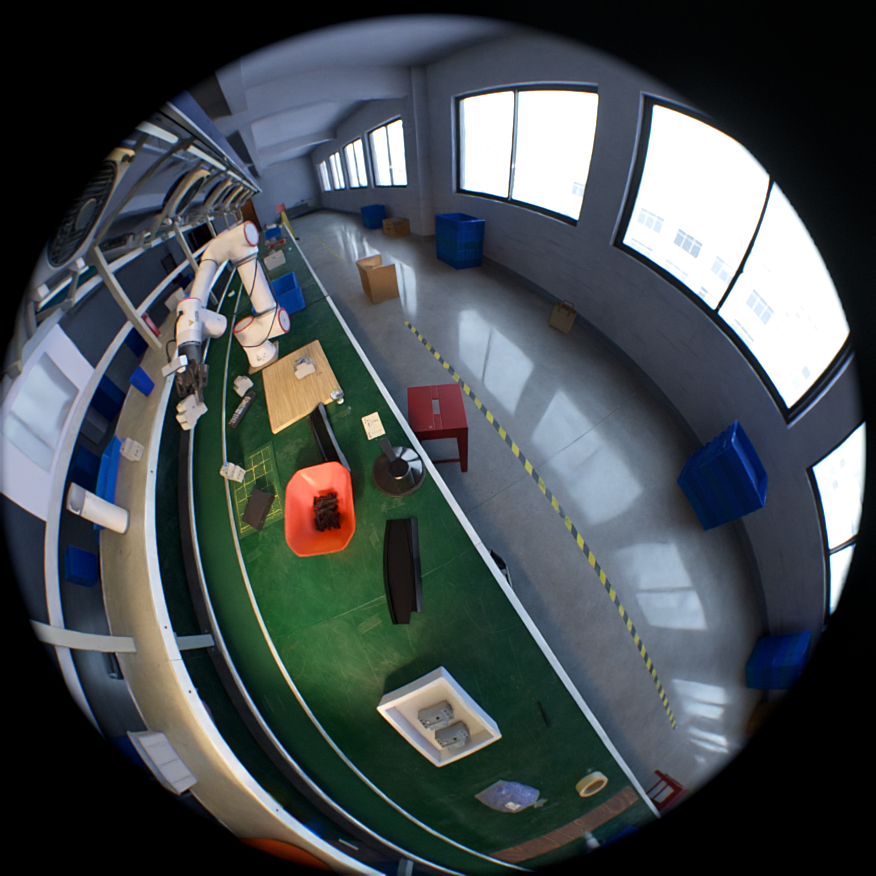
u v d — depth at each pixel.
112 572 0.235
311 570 0.601
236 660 0.440
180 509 0.664
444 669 0.466
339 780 0.243
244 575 0.577
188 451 0.789
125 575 0.244
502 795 0.190
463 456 1.356
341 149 3.545
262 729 0.311
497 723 0.377
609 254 1.414
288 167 5.372
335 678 0.455
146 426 0.456
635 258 1.252
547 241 1.898
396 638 0.518
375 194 4.028
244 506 0.685
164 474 0.752
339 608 0.554
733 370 0.862
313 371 0.913
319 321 1.126
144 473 0.378
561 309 1.984
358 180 4.305
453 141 1.611
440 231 2.564
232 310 1.398
